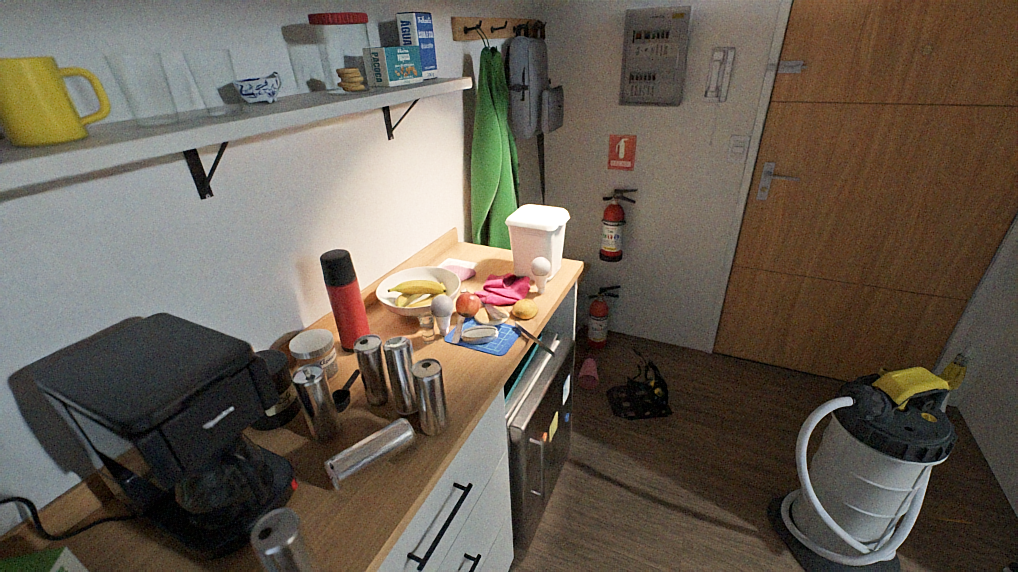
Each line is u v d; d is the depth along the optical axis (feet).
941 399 4.075
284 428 3.029
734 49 5.896
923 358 6.730
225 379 1.995
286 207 3.375
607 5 6.376
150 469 1.824
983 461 5.985
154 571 2.229
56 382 1.954
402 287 4.152
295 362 3.652
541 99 5.999
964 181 5.609
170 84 2.544
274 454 2.690
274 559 1.820
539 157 7.445
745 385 7.406
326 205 3.719
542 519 5.484
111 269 2.444
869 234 6.298
